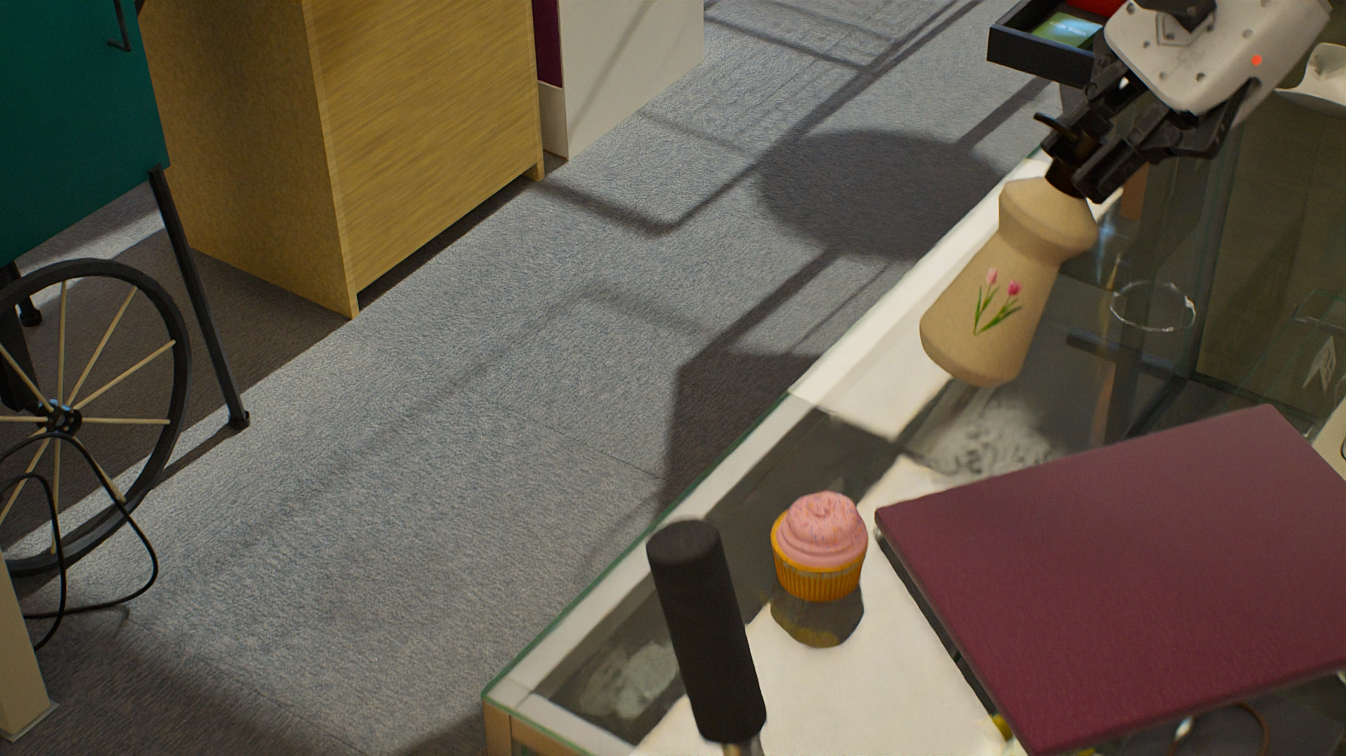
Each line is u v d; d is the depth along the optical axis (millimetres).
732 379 2945
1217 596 1210
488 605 2583
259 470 2797
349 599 2595
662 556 676
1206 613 1199
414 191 3086
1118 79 1215
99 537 2675
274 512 2728
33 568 2593
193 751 2400
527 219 3282
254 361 2991
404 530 2696
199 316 2718
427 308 3091
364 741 2407
